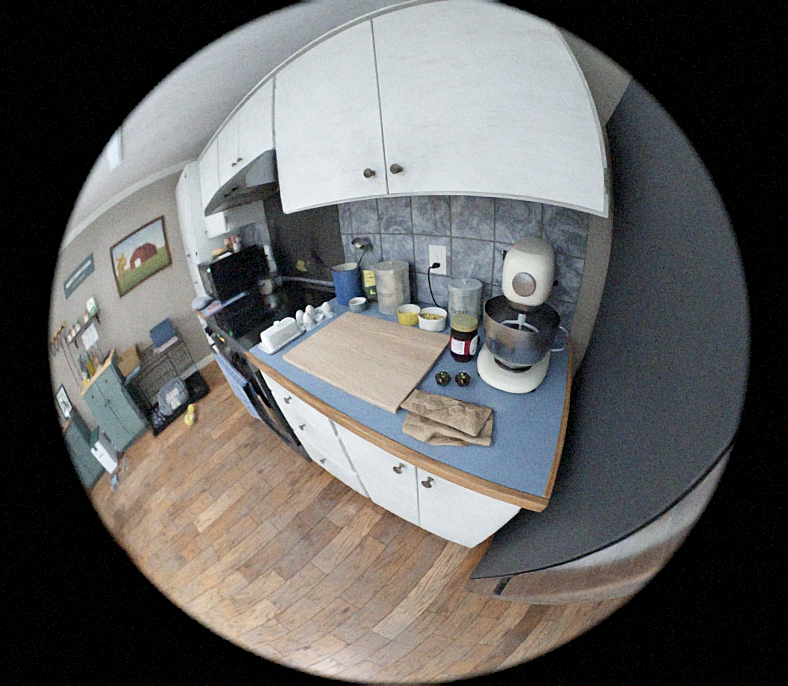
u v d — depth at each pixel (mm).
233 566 640
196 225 1368
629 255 338
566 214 579
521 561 341
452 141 408
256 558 751
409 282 989
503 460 441
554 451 429
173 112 362
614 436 268
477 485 405
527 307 517
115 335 1178
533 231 676
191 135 861
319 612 517
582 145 258
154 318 1663
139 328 1492
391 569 802
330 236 1178
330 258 1259
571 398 716
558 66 138
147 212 1193
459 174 448
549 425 491
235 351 959
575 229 585
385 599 638
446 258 913
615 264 448
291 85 456
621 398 293
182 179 1115
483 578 531
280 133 613
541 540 329
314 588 661
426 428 504
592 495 243
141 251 1300
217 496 1061
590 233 564
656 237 194
